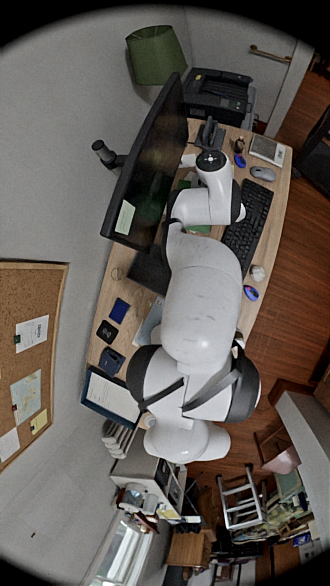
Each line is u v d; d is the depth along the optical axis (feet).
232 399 0.684
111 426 4.105
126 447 3.878
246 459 5.079
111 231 1.026
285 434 4.641
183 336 0.654
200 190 1.212
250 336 4.588
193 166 2.108
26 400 1.556
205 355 0.654
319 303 4.011
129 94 1.265
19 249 1.148
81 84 0.735
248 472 4.649
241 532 3.924
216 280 0.710
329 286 3.869
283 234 4.034
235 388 0.686
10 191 0.855
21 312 1.317
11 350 1.276
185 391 0.766
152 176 1.241
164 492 3.491
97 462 3.345
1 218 0.886
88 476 2.862
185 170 2.140
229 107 1.730
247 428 4.920
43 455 2.078
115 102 1.197
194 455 0.733
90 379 2.847
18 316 1.291
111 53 0.623
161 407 0.817
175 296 0.746
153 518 3.134
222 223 1.294
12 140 0.641
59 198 1.329
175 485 4.163
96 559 1.178
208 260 0.762
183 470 5.408
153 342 2.455
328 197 3.453
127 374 0.903
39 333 1.611
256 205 1.973
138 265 2.425
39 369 1.729
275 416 4.665
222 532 5.393
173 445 0.741
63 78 0.569
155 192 1.434
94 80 0.791
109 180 1.888
